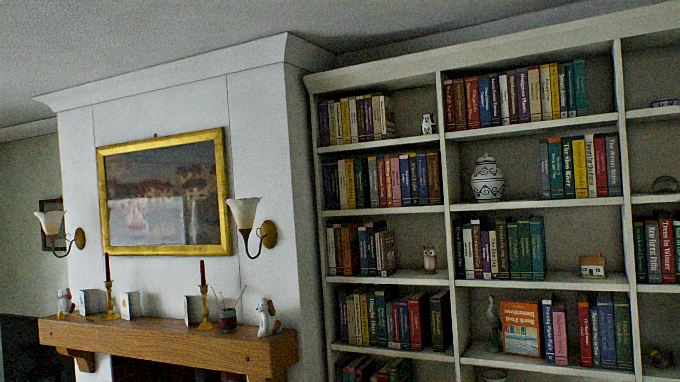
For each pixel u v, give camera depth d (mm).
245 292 2050
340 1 1565
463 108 1760
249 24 1717
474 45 1669
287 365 1856
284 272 1953
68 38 1734
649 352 1690
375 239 1952
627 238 1513
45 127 3275
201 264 2037
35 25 1592
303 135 2021
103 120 2435
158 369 2729
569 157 1604
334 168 2023
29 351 3135
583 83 1577
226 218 2058
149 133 2285
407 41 2011
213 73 2070
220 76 2071
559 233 1811
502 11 1759
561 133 1795
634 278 1508
